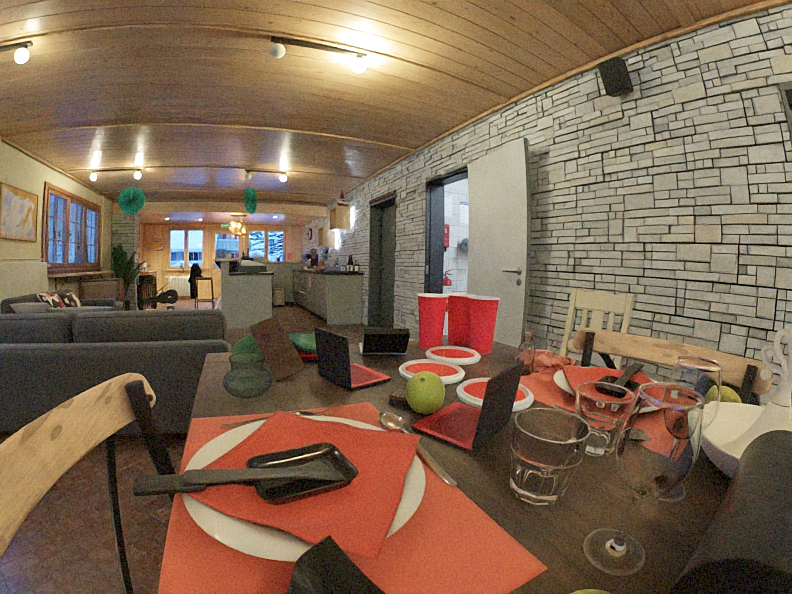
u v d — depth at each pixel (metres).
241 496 0.282
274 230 9.874
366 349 0.849
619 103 1.475
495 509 0.276
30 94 1.611
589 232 1.860
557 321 2.118
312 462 0.348
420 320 0.951
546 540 0.222
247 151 3.857
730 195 0.963
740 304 0.952
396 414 0.515
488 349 0.888
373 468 0.341
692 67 0.956
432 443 0.420
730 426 0.287
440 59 1.877
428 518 0.273
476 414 0.492
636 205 1.507
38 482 0.191
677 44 0.981
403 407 0.541
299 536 0.220
